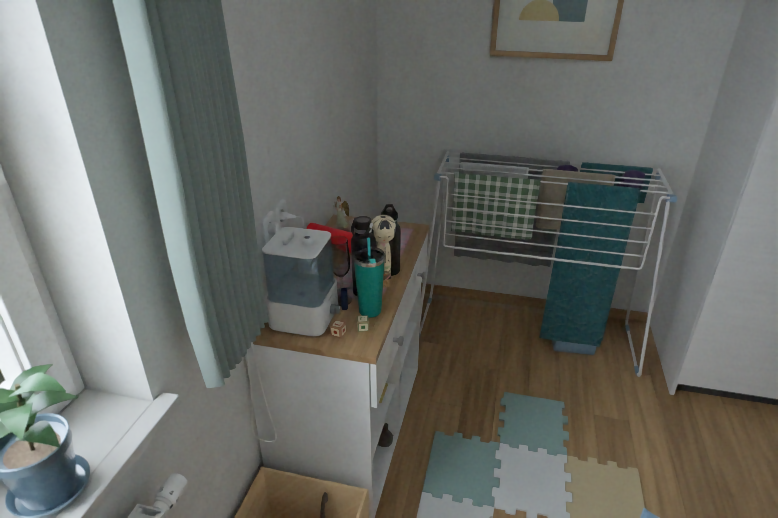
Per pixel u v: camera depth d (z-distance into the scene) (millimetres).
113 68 944
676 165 2497
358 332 1545
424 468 2101
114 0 793
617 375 2555
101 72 918
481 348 2723
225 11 1266
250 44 1398
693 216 2424
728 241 2031
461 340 2777
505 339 2785
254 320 1299
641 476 2072
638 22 2256
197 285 1039
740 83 2082
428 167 2788
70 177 924
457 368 2594
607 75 2382
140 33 816
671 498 1991
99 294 1050
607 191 2204
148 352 1137
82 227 974
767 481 2054
